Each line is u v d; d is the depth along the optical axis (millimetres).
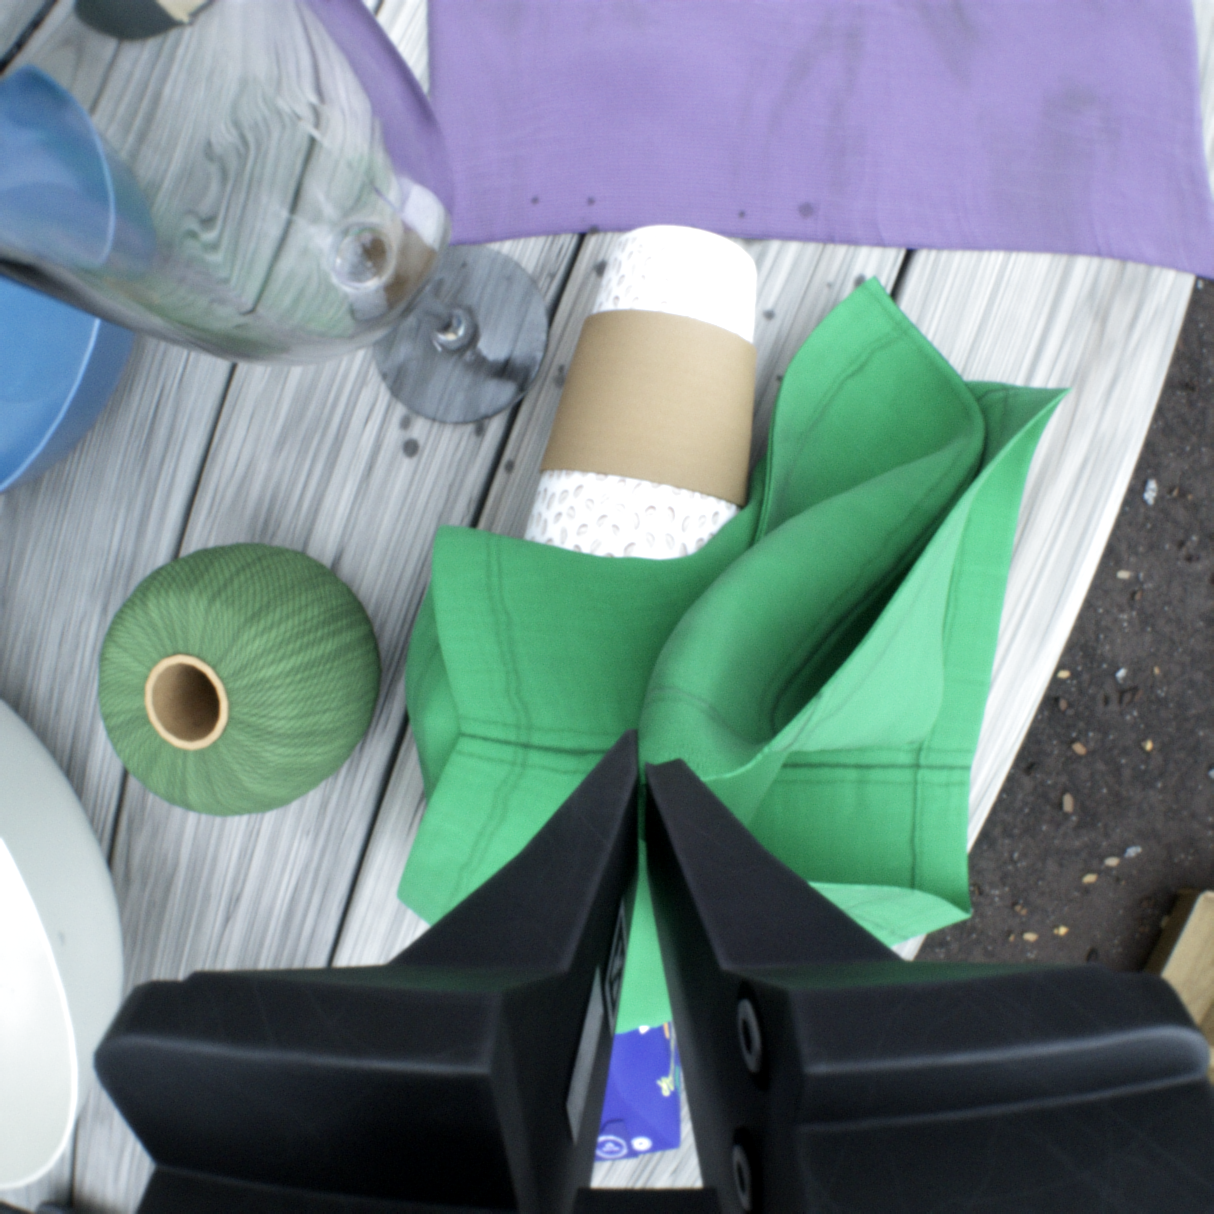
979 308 245
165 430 269
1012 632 258
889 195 242
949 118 237
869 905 198
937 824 267
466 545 214
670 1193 51
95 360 217
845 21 234
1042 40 230
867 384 244
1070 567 254
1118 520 1071
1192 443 1047
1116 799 1122
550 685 212
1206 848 1121
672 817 96
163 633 205
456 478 264
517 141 247
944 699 261
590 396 209
